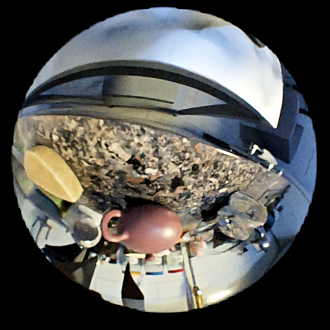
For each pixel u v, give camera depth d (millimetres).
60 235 205
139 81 459
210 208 163
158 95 520
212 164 104
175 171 103
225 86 66
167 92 514
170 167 100
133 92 492
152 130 78
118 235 74
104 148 81
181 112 601
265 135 629
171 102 574
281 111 386
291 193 375
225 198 152
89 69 54
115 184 105
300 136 345
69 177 80
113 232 201
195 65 55
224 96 93
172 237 88
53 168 61
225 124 963
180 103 642
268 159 363
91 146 78
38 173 53
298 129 359
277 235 333
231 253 355
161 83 480
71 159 81
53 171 61
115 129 74
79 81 538
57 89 475
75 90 576
